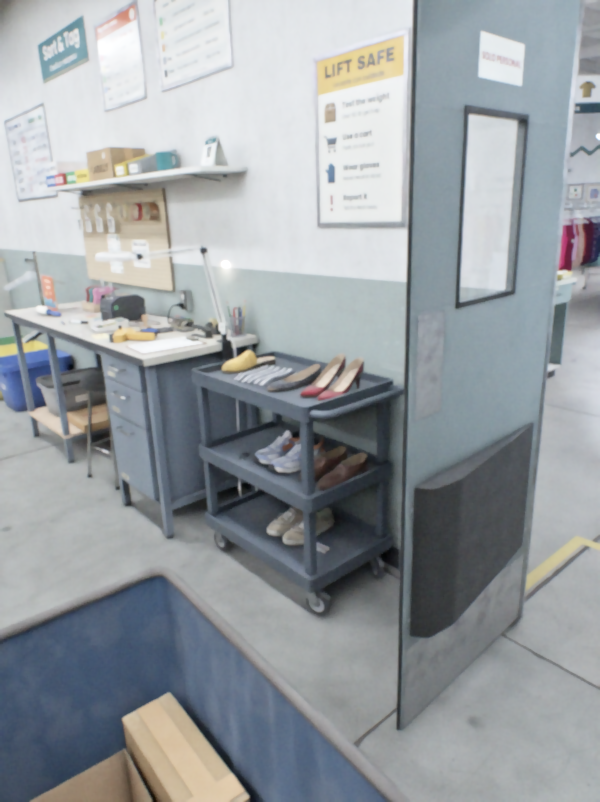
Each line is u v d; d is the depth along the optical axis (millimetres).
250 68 2506
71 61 3726
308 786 1003
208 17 2628
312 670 1991
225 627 1140
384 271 2209
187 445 2825
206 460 2549
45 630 1212
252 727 1127
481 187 1839
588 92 12093
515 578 2080
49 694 1238
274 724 1054
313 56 2229
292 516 2563
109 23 3275
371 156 2125
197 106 2849
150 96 3142
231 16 2521
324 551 2386
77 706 1291
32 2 3970
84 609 1256
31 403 4146
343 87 2149
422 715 1800
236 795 1101
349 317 2402
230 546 2747
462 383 1561
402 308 2184
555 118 1610
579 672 1942
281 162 2495
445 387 1508
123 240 3713
